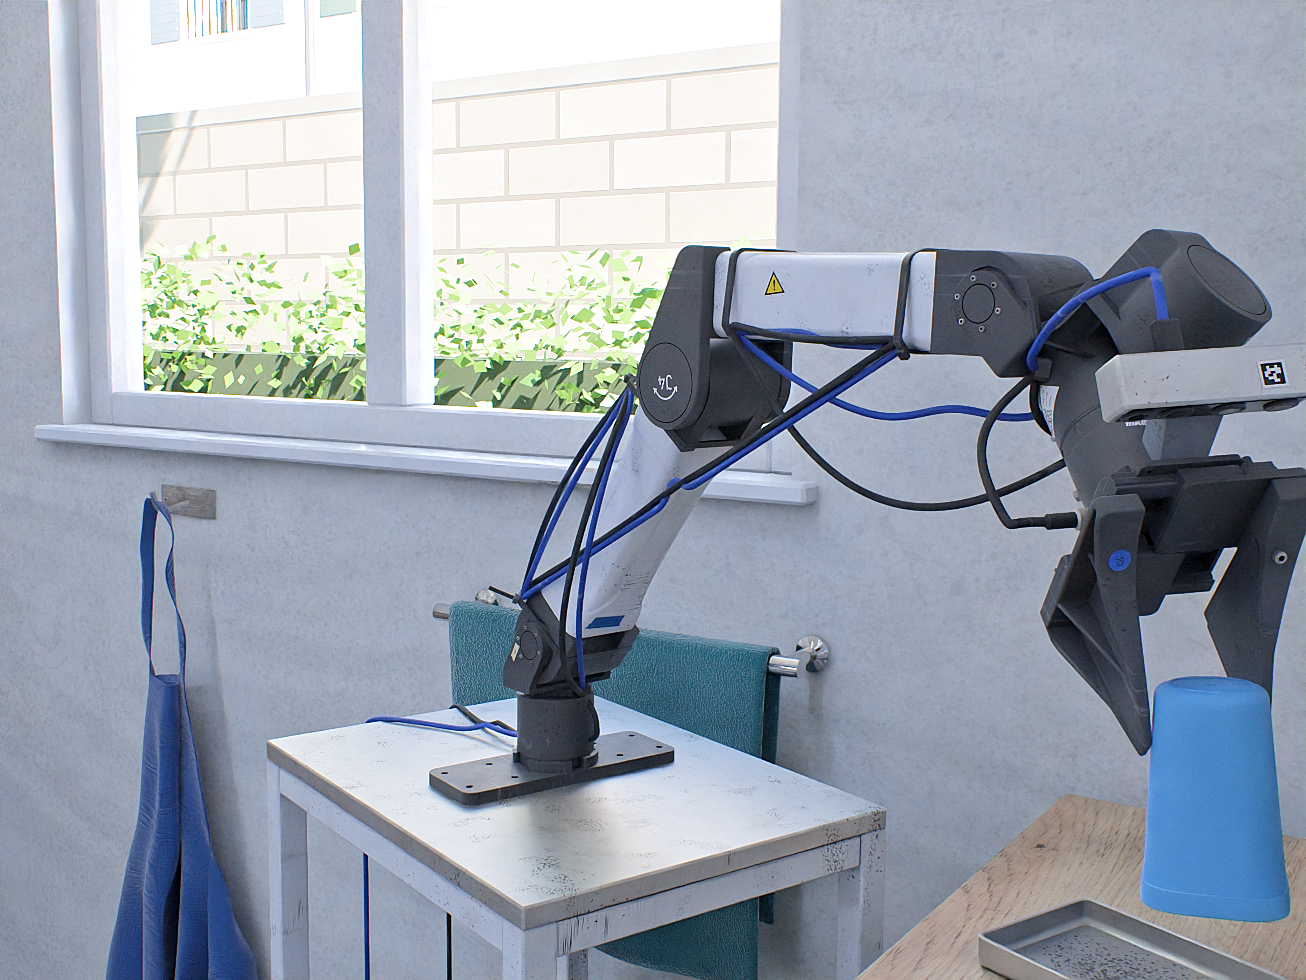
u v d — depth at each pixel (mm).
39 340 2062
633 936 1436
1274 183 1126
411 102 1706
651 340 946
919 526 1321
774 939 1449
